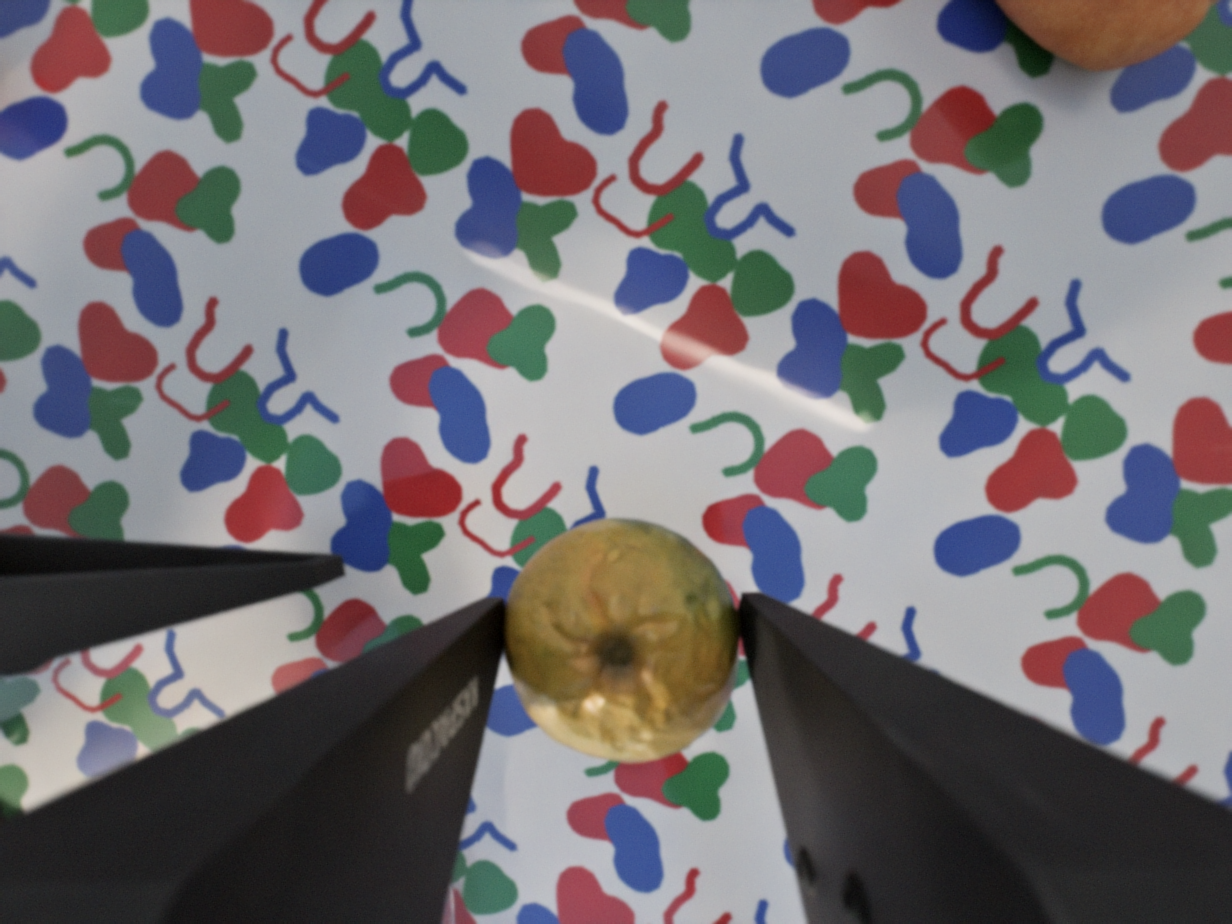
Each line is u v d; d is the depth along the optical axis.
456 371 0.198
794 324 0.191
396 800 0.067
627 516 0.199
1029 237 0.185
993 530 0.193
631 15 0.186
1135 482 0.189
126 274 0.202
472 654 0.100
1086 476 0.190
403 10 0.190
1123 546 0.191
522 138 0.191
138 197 0.199
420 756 0.075
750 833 0.206
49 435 0.208
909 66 0.183
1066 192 0.183
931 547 0.194
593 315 0.194
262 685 0.211
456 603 0.205
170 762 0.051
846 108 0.185
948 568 0.195
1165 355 0.186
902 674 0.070
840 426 0.193
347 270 0.198
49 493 0.210
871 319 0.190
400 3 0.190
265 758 0.051
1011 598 0.194
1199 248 0.183
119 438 0.207
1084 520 0.191
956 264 0.187
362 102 0.193
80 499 0.209
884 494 0.194
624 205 0.191
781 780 0.093
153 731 0.215
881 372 0.191
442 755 0.083
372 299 0.198
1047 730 0.054
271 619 0.209
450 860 0.086
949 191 0.185
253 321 0.201
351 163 0.195
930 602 0.196
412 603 0.206
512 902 0.213
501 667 0.206
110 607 0.081
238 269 0.200
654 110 0.188
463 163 0.193
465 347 0.198
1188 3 0.141
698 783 0.205
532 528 0.201
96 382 0.205
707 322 0.193
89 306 0.203
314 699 0.066
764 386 0.193
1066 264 0.185
